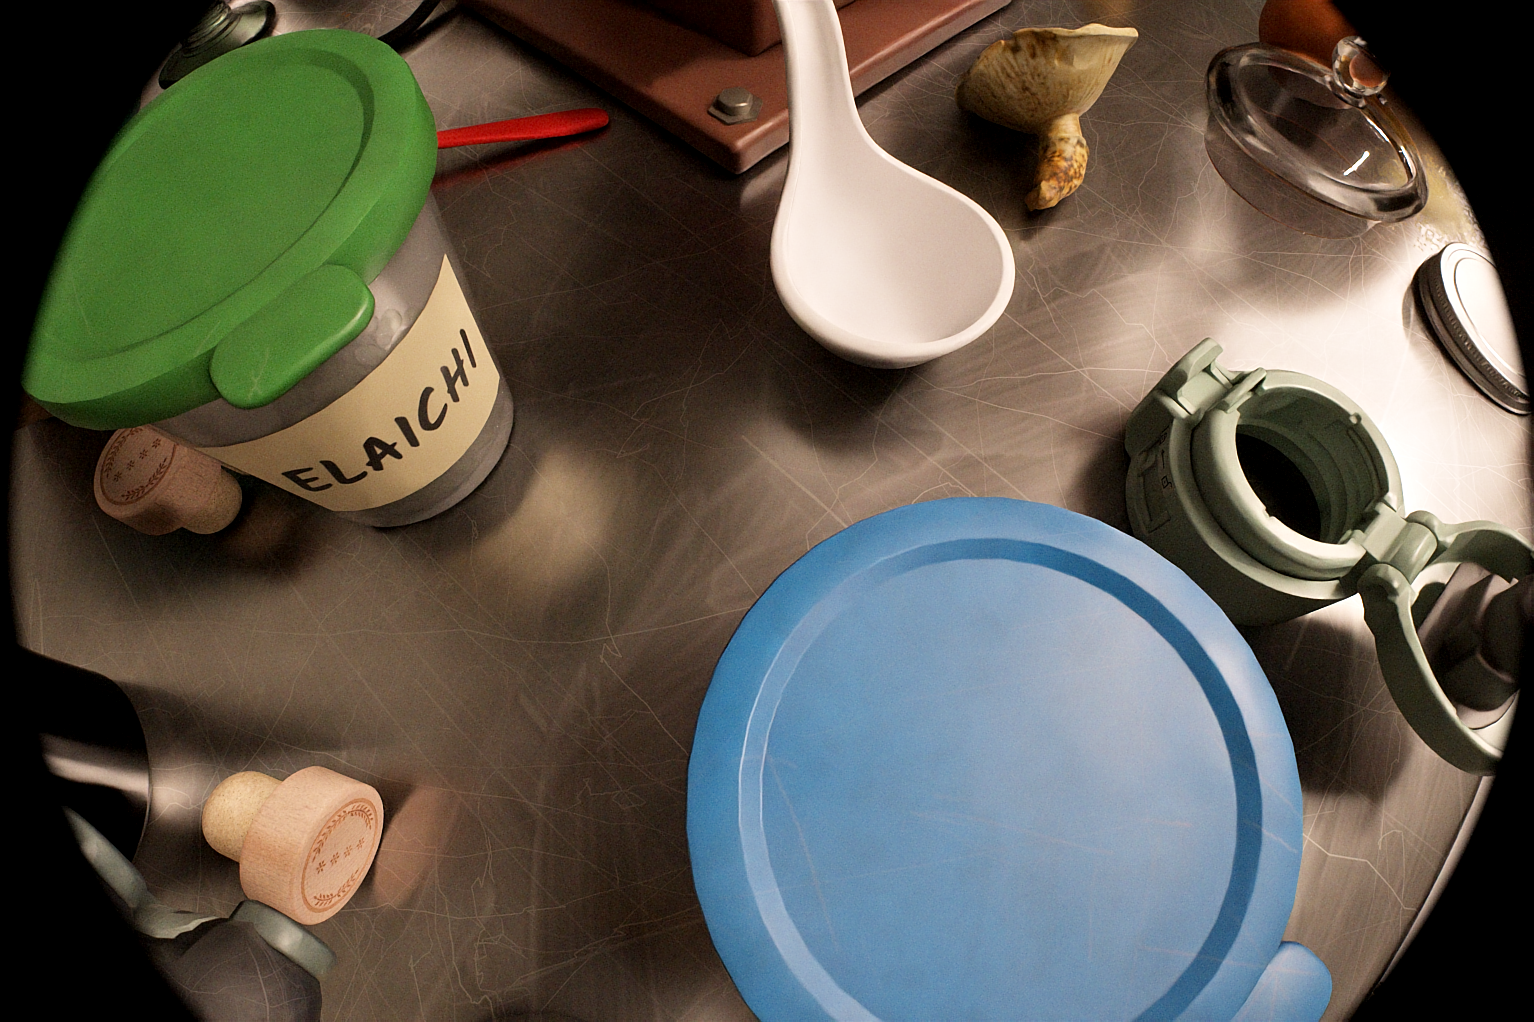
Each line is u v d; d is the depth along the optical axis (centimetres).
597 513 17.9
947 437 18.7
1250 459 18.4
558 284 20.8
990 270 17.6
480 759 15.6
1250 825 9.1
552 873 14.6
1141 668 10.1
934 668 10.1
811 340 19.9
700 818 9.2
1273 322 20.2
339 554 17.5
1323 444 16.1
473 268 21.2
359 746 15.7
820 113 17.4
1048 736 9.7
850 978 8.6
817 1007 8.3
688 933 14.2
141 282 9.6
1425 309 20.4
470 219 22.0
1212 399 16.2
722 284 20.7
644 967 13.9
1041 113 20.5
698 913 14.3
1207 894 8.8
